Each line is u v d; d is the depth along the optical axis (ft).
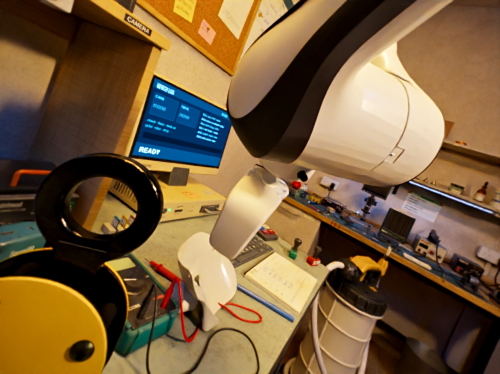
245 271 2.101
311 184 7.852
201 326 1.425
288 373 4.612
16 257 0.827
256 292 1.898
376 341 6.771
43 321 0.725
